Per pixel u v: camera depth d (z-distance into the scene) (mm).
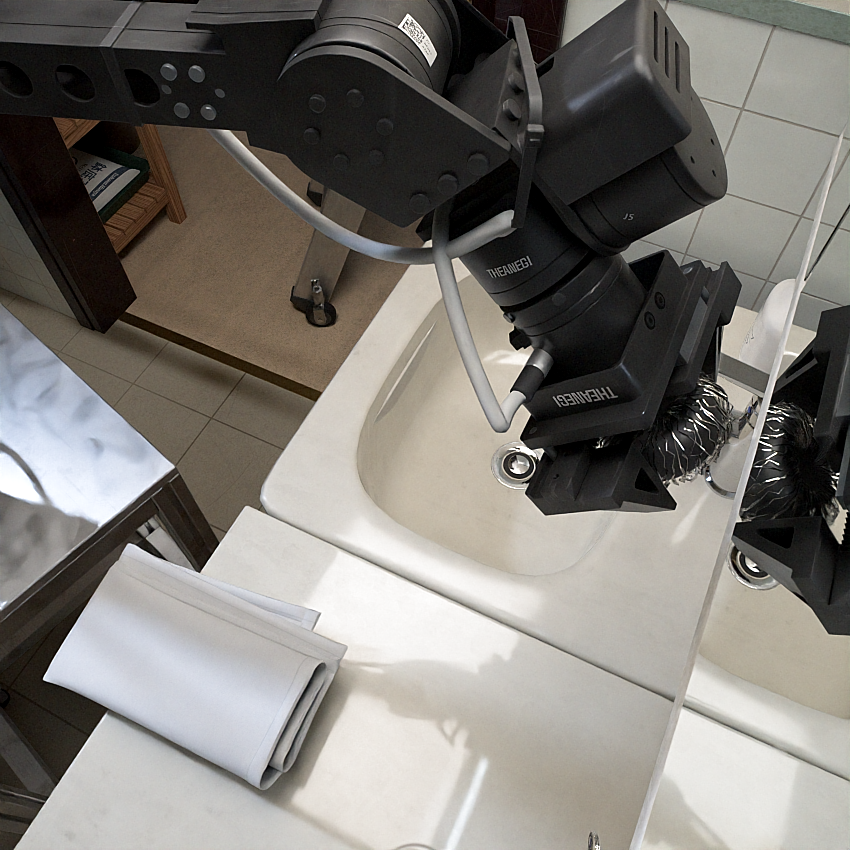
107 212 1891
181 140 2290
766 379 626
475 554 846
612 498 324
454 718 624
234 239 2057
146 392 1782
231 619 624
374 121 259
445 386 960
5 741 1231
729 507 729
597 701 631
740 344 837
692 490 739
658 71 240
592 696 633
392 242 2049
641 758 607
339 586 687
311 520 722
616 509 359
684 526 718
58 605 1357
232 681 582
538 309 321
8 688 1413
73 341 1866
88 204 1666
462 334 316
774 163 772
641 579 689
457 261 906
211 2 264
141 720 581
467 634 662
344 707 629
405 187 281
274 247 2040
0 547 761
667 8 701
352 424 781
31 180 1501
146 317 1907
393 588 685
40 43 274
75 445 826
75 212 1640
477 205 303
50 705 1396
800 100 711
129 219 1914
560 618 670
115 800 590
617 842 574
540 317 324
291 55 256
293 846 573
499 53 289
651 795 351
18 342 905
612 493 325
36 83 289
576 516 871
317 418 785
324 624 668
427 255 321
